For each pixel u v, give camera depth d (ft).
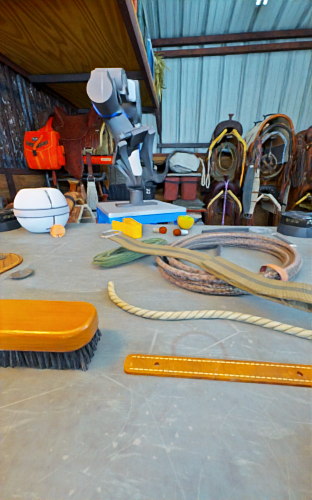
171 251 1.192
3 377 0.574
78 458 0.410
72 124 6.866
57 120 6.778
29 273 1.140
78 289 1.016
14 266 1.258
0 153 5.880
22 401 0.513
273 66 9.252
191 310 0.856
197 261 1.065
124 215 2.554
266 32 8.726
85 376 0.574
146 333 0.731
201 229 2.152
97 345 0.679
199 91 9.879
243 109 9.870
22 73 6.558
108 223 2.581
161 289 1.016
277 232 2.034
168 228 2.196
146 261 1.350
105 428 0.456
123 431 0.451
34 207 1.856
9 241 1.774
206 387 0.543
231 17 8.281
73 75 6.711
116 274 1.172
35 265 1.292
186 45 9.239
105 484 0.376
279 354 0.643
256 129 8.433
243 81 9.557
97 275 1.160
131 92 2.178
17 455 0.415
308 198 8.704
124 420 0.471
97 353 0.648
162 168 10.326
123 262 1.283
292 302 0.757
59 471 0.392
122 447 0.425
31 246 1.645
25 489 0.369
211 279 0.939
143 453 0.416
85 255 1.454
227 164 10.573
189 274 0.974
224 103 9.869
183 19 8.351
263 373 0.570
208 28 8.665
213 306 0.881
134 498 0.359
